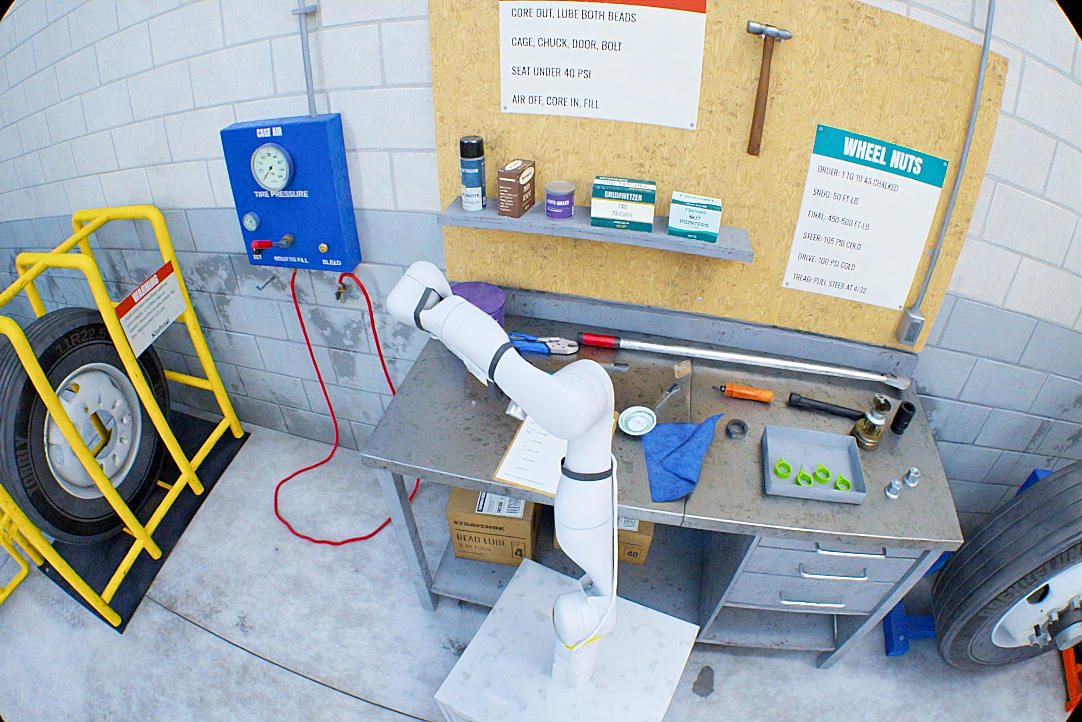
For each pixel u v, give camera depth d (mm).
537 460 1340
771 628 1677
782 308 1571
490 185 1555
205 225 1911
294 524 2210
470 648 1155
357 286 1930
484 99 1392
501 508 1757
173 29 1383
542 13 1206
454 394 1526
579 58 1265
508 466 1325
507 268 1720
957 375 1545
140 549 1846
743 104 1237
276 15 1329
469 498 1789
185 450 2497
